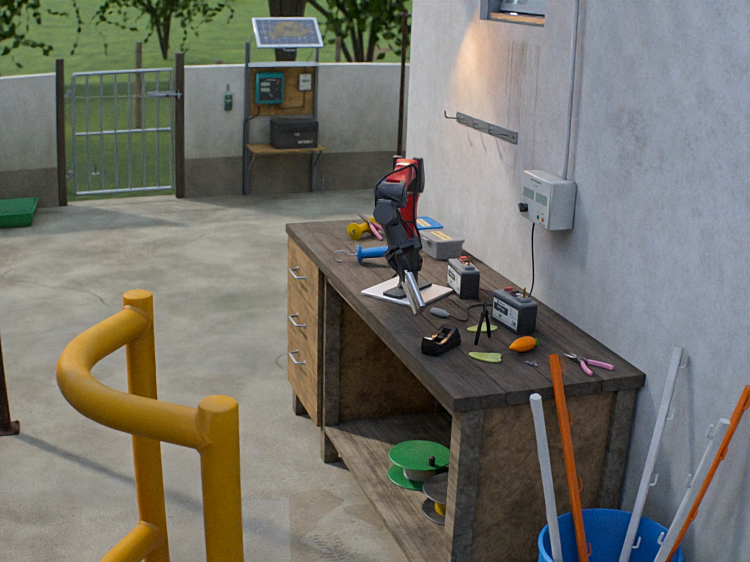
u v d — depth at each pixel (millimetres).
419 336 2784
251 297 5687
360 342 3702
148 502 2547
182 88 7789
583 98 2765
